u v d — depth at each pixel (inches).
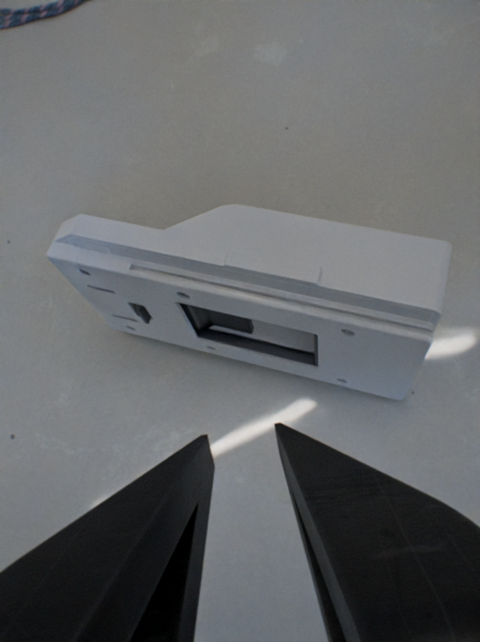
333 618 3.47
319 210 10.02
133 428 9.07
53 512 8.77
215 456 8.70
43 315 10.10
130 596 2.84
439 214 9.62
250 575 8.00
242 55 11.65
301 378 8.94
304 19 11.75
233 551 8.15
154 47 12.12
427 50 10.95
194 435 8.87
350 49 11.26
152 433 8.99
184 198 10.56
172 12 12.43
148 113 11.47
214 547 8.21
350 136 10.50
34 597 2.61
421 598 2.13
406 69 10.86
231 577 8.03
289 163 10.49
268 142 10.74
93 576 2.73
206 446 4.84
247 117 11.04
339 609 2.53
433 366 8.69
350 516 2.89
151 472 4.11
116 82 11.92
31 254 10.63
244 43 11.76
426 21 11.22
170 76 11.75
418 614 2.05
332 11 11.71
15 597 2.63
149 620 3.65
